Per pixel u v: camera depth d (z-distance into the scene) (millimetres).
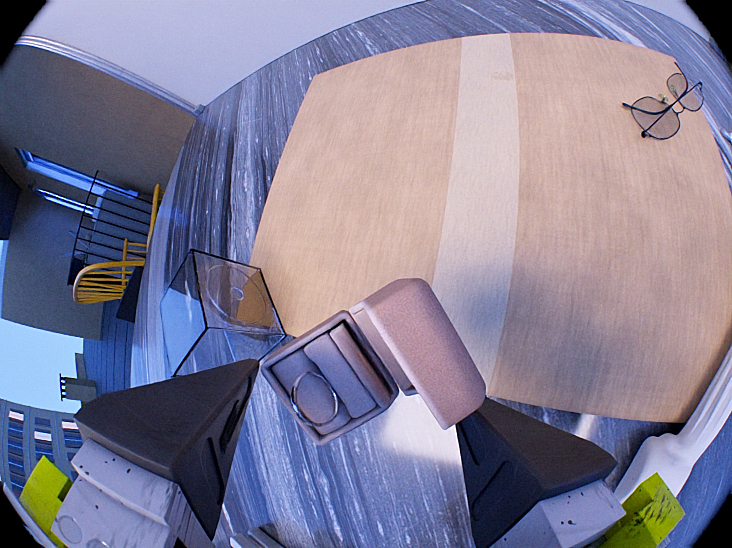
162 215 516
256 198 310
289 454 218
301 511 200
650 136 105
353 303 209
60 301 4002
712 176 76
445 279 178
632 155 119
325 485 194
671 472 55
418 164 204
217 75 440
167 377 371
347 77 272
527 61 167
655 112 99
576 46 142
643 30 96
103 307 4984
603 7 121
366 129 238
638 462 79
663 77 94
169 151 1463
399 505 161
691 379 78
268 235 277
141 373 454
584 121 140
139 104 919
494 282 161
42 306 3533
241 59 398
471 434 76
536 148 158
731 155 57
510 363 147
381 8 275
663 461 63
